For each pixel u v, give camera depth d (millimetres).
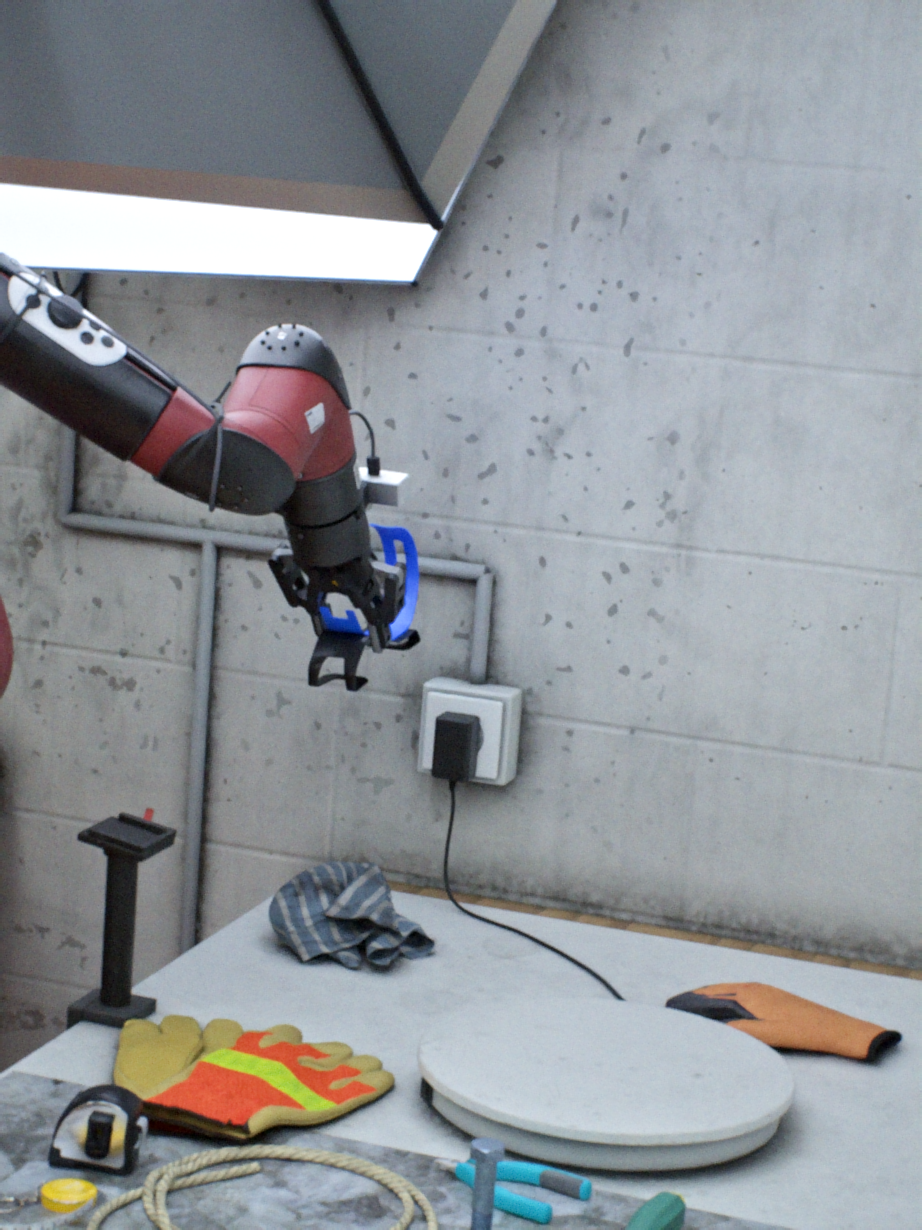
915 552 2555
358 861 2803
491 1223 1823
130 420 2070
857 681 2594
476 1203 1816
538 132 2614
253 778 2828
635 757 2682
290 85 1390
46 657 2889
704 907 2682
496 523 2692
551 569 2680
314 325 2724
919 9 2474
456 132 1404
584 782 2704
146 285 2780
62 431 2818
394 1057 2233
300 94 1390
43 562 2872
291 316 2731
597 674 2682
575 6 2582
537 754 2717
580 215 2613
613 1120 2007
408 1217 1879
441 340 2681
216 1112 2006
